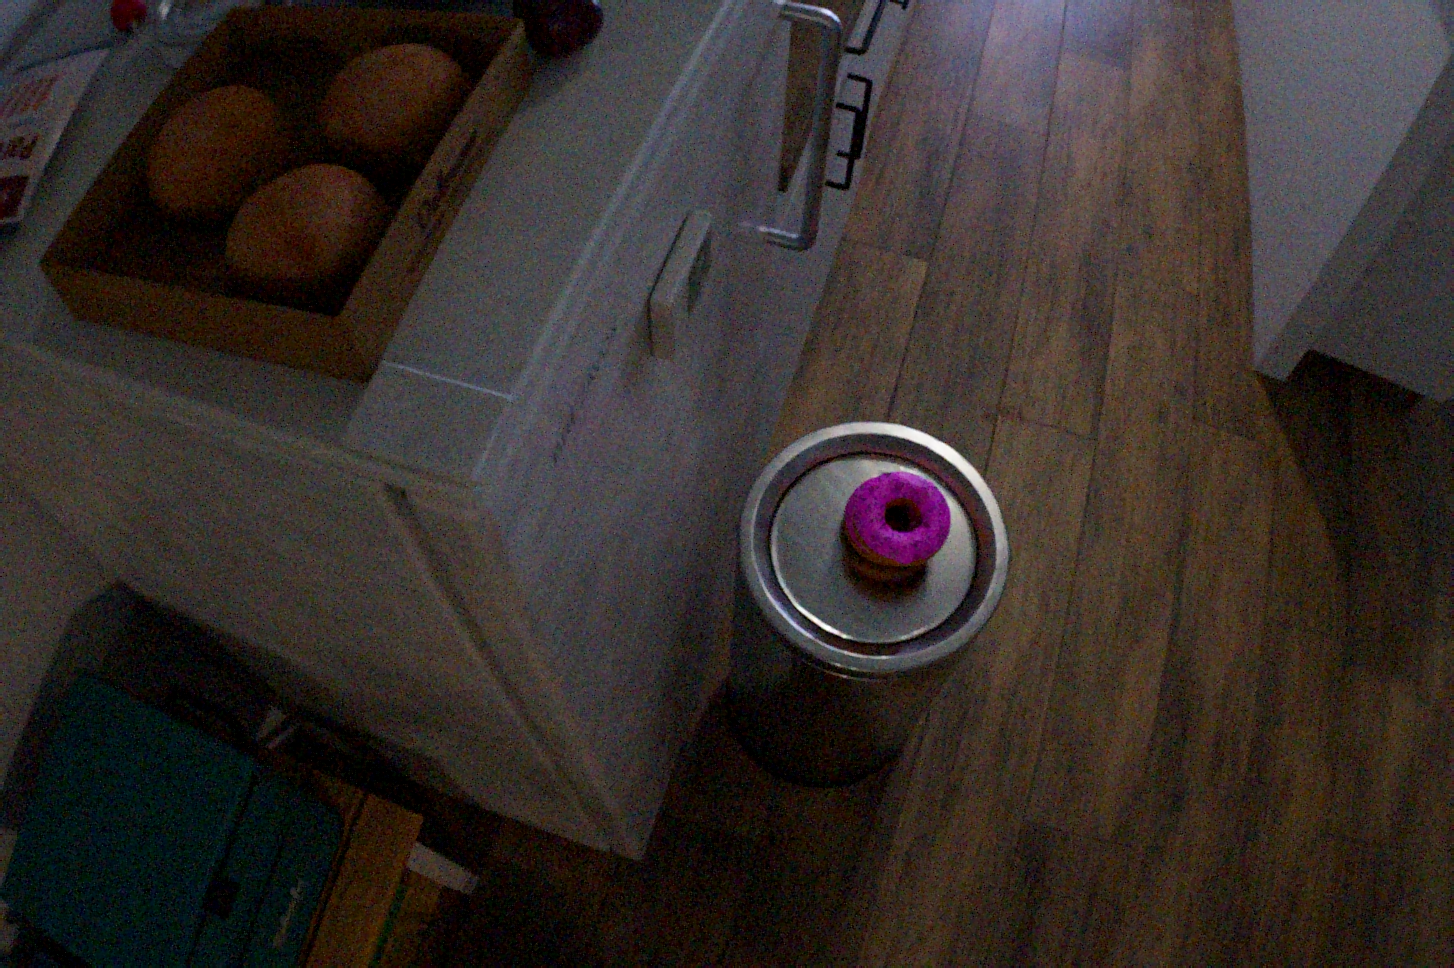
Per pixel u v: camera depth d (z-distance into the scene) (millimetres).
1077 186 2231
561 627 654
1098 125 2338
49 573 912
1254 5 2417
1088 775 1622
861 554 1135
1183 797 1602
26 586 876
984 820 1588
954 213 2169
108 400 486
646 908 1512
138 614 1099
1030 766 1630
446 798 1579
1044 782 1617
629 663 934
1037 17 2539
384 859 1107
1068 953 1483
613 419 638
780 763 1538
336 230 442
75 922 766
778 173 962
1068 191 2221
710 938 1494
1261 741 1646
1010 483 1870
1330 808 1584
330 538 552
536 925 1492
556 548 593
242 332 443
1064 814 1592
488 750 1004
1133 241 2161
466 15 515
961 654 1140
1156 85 2436
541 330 476
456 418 444
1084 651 1724
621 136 537
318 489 488
